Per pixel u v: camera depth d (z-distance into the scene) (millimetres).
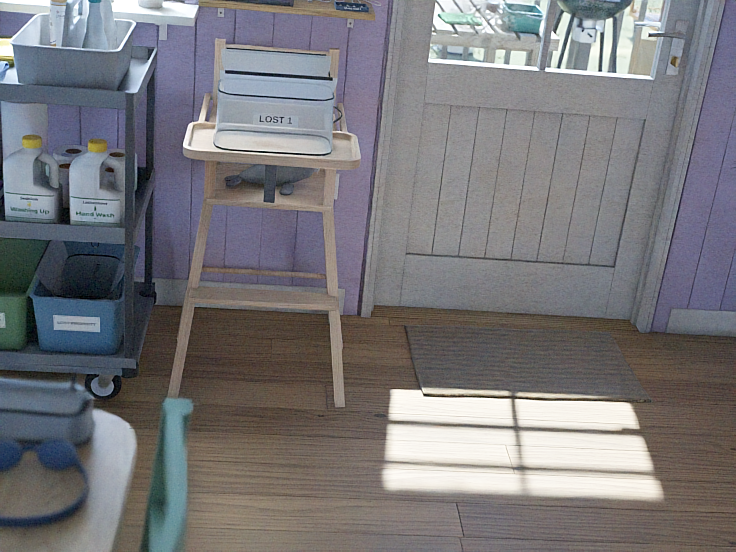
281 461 2834
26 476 1441
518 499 2782
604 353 3549
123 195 2778
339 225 3506
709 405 3318
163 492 1384
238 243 3510
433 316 3687
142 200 2923
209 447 2861
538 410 3196
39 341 2930
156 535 1330
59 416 1482
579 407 3234
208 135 2820
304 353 3374
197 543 2506
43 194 2732
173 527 1137
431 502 2735
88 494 1421
